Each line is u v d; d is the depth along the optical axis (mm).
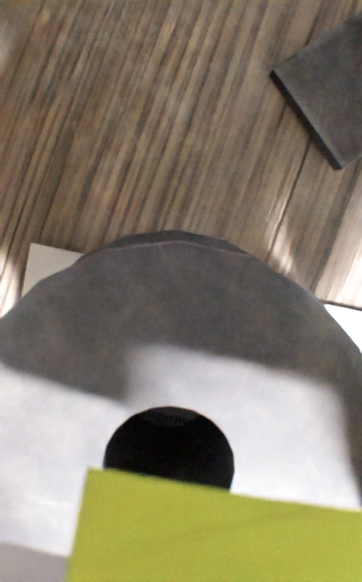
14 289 159
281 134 155
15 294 160
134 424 154
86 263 103
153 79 153
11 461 108
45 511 109
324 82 145
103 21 151
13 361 105
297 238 159
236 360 106
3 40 151
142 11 151
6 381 106
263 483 109
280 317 105
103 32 151
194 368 106
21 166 155
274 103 154
